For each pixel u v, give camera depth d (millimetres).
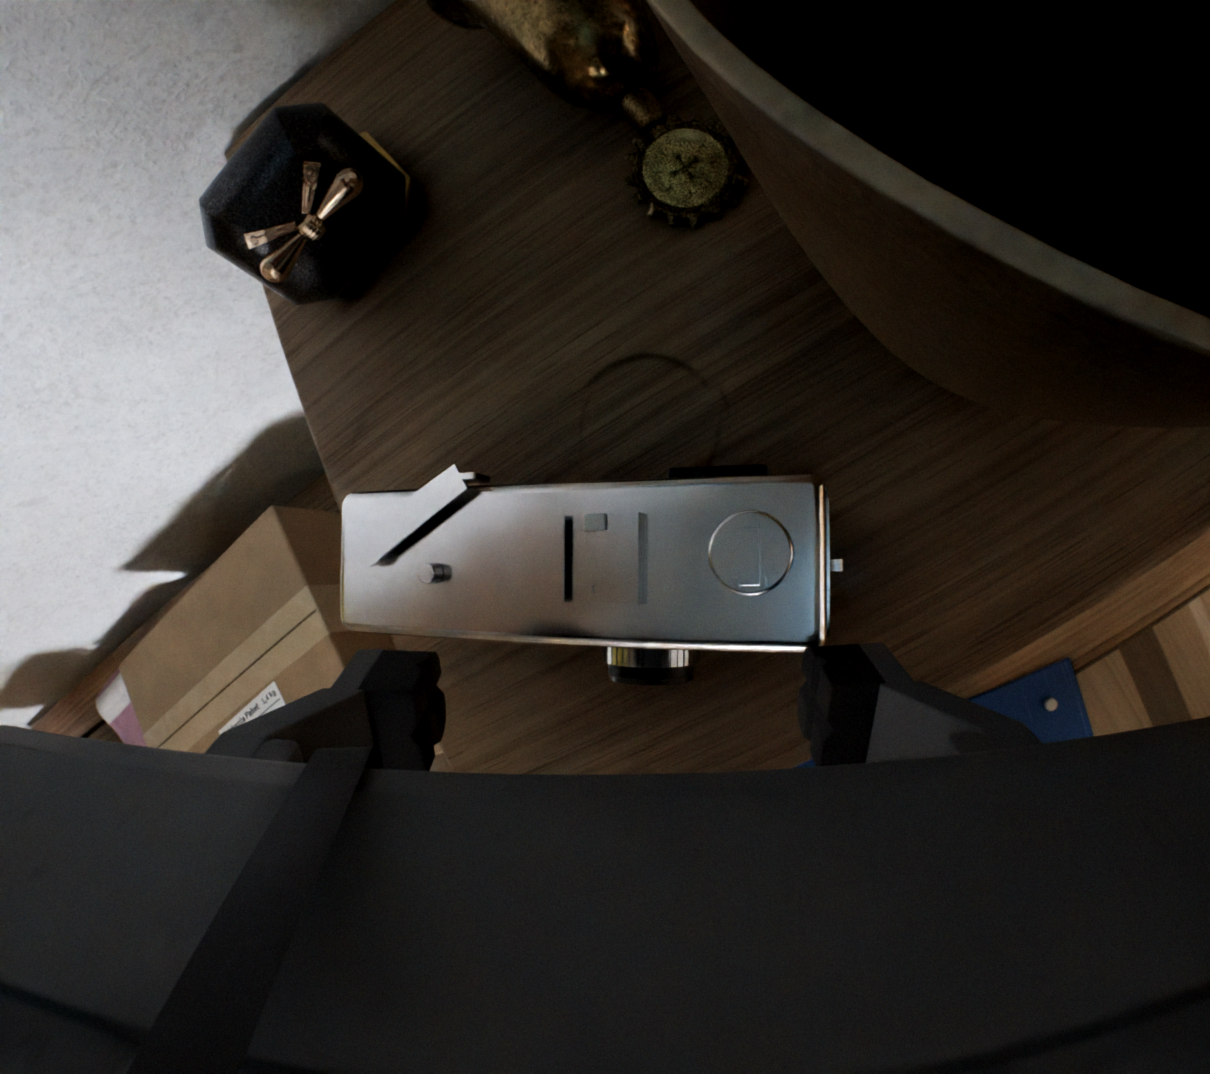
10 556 527
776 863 56
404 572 161
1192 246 128
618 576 142
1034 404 90
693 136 207
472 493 156
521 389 234
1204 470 159
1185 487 161
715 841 60
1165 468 164
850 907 50
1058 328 51
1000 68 144
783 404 204
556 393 229
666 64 223
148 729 608
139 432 494
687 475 142
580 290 229
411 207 241
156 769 67
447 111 254
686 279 216
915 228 51
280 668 543
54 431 430
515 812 64
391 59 268
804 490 131
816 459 200
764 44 114
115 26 217
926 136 169
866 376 196
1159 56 112
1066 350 56
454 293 246
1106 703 800
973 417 185
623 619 142
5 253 283
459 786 68
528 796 66
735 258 211
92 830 56
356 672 109
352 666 111
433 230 251
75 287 335
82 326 365
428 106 258
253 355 493
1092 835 54
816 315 202
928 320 76
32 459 440
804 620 130
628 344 222
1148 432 166
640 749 213
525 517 151
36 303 326
